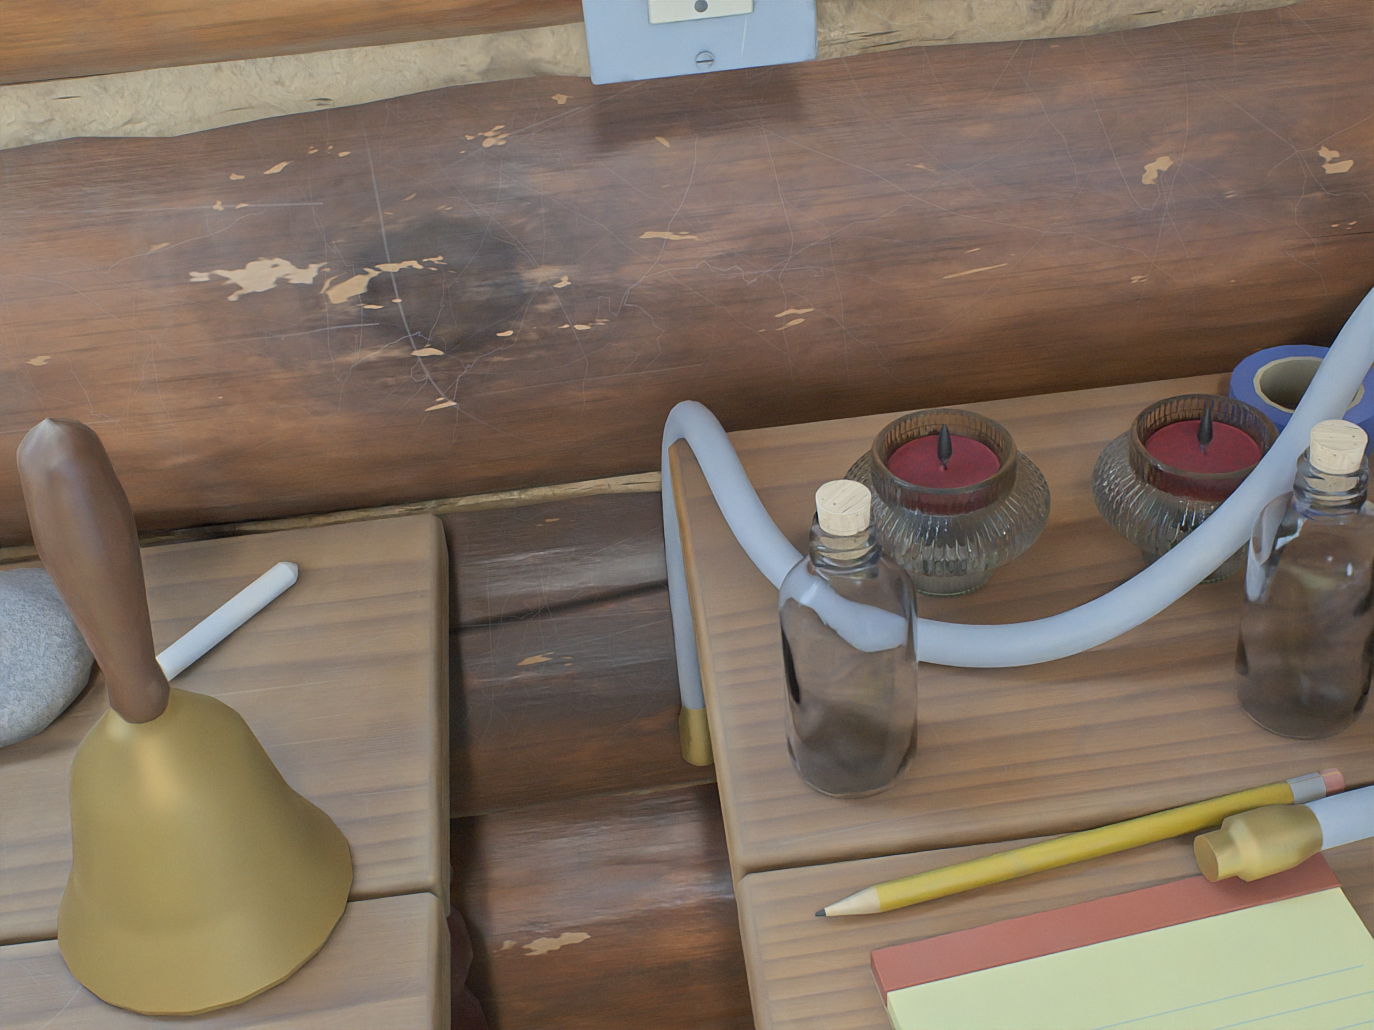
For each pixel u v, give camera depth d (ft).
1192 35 2.478
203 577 2.514
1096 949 1.743
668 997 3.313
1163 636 2.095
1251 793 1.877
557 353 2.508
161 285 2.426
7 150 2.423
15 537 2.693
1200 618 2.113
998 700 2.038
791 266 2.482
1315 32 2.483
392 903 2.055
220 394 2.494
